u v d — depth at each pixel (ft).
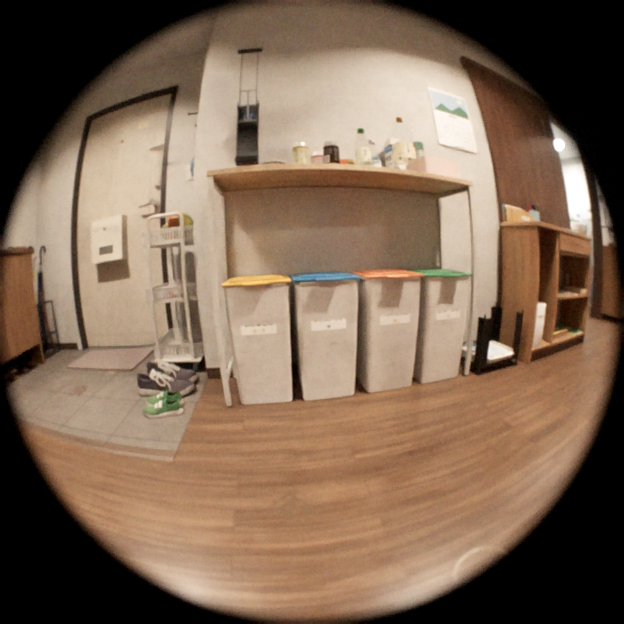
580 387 2.659
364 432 2.913
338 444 2.736
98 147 5.000
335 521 1.705
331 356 3.614
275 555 1.373
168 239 4.694
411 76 3.897
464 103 4.075
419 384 3.924
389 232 4.410
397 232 4.426
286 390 3.648
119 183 5.347
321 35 3.531
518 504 1.356
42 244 5.024
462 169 4.362
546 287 4.045
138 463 2.207
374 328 3.624
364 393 3.831
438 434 2.669
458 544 1.221
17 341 3.453
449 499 1.716
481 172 4.416
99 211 5.386
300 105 3.845
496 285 4.864
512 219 4.114
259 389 3.600
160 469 2.192
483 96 3.968
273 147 3.944
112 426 2.771
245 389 3.577
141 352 5.611
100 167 5.146
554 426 2.132
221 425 3.113
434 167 3.485
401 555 1.274
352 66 3.761
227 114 3.726
